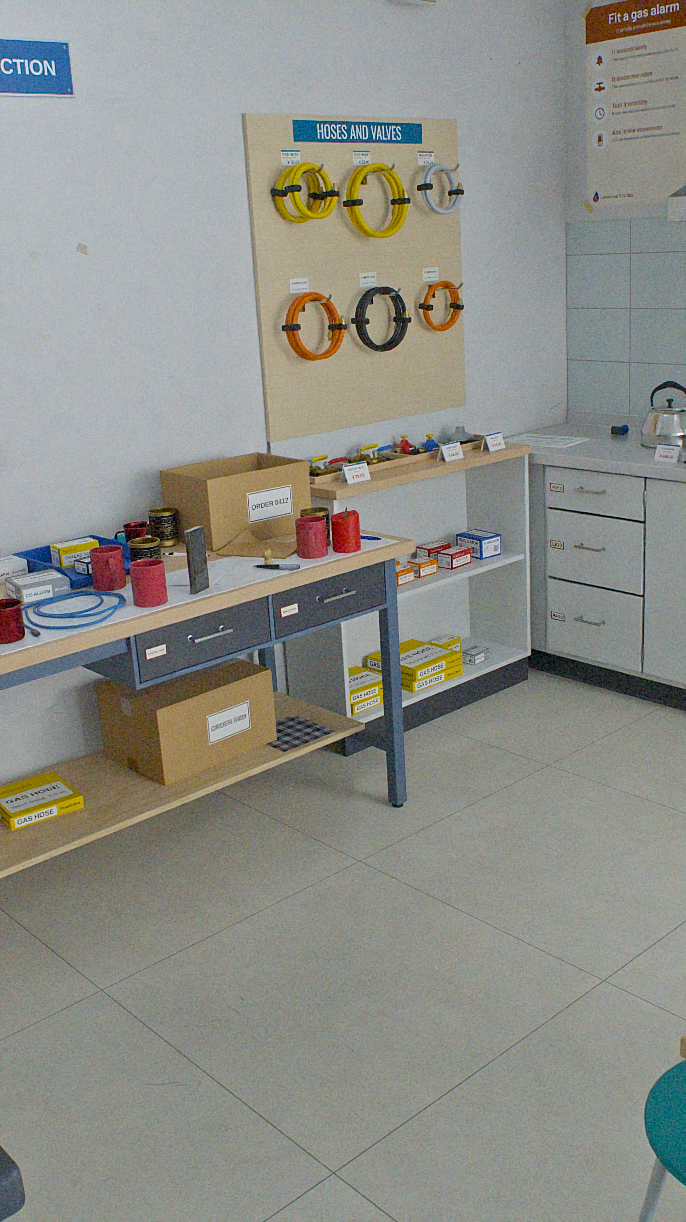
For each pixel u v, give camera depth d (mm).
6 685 2540
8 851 2882
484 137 4145
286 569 3006
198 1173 2118
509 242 4329
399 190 3800
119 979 2715
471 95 4066
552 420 4681
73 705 3446
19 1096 2342
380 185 3839
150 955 2803
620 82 4198
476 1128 2188
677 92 4044
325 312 3783
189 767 3237
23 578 2915
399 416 4087
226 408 3618
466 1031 2464
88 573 3053
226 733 3308
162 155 3309
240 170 3492
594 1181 2043
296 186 3461
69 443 3283
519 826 3313
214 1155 2159
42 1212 2044
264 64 3478
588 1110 2214
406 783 3620
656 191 4200
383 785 3616
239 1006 2593
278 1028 2511
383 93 3802
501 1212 1990
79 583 2959
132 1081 2371
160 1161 2151
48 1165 2154
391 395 4044
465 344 4271
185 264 3426
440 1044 2429
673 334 4286
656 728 3901
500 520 4290
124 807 3081
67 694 3426
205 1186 2086
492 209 4238
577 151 4406
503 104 4178
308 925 2891
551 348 4597
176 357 3465
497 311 4353
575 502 4085
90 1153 2180
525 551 4237
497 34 4096
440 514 4316
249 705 3351
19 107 3006
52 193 3111
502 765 3702
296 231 3647
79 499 3336
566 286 4591
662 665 3975
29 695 3343
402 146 3872
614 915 2850
